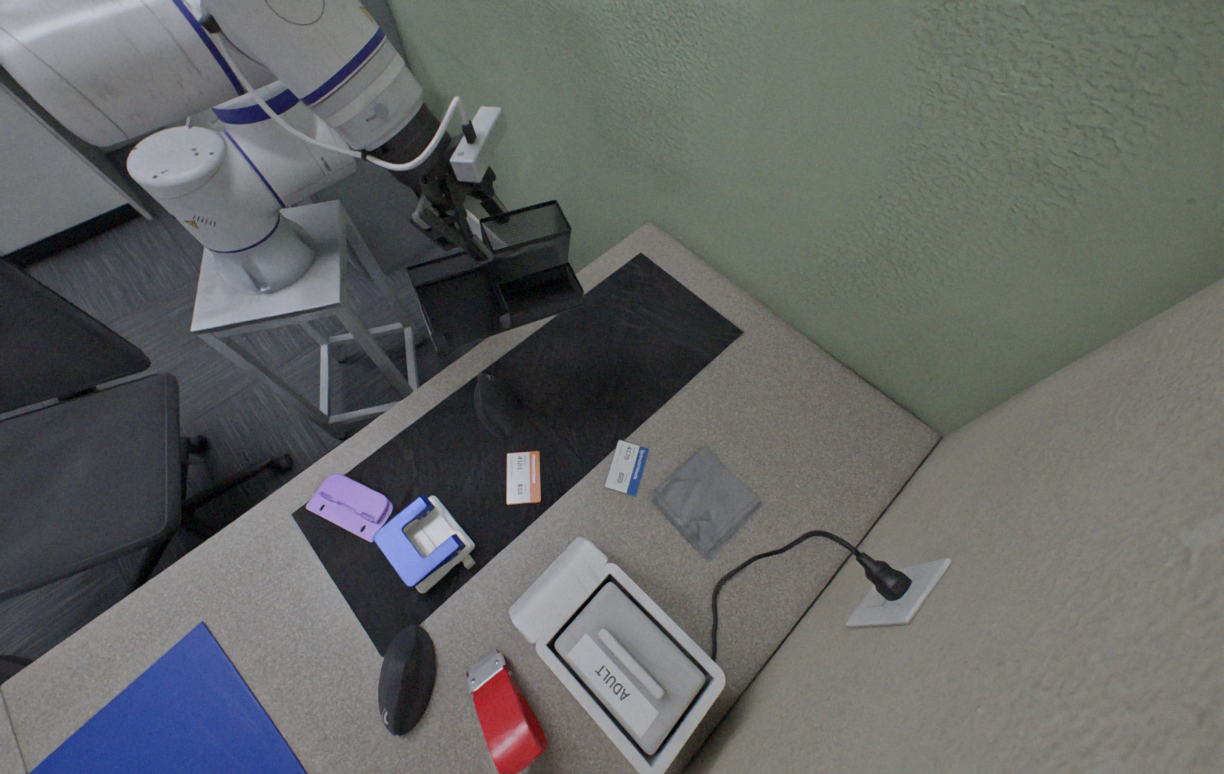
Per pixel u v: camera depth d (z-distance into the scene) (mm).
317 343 1814
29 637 1369
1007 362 679
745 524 775
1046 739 246
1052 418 534
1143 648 242
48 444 1137
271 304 1082
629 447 834
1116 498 344
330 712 661
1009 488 486
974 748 277
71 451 1131
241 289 1086
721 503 786
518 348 931
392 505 790
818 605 699
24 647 1358
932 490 674
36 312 1018
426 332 1834
